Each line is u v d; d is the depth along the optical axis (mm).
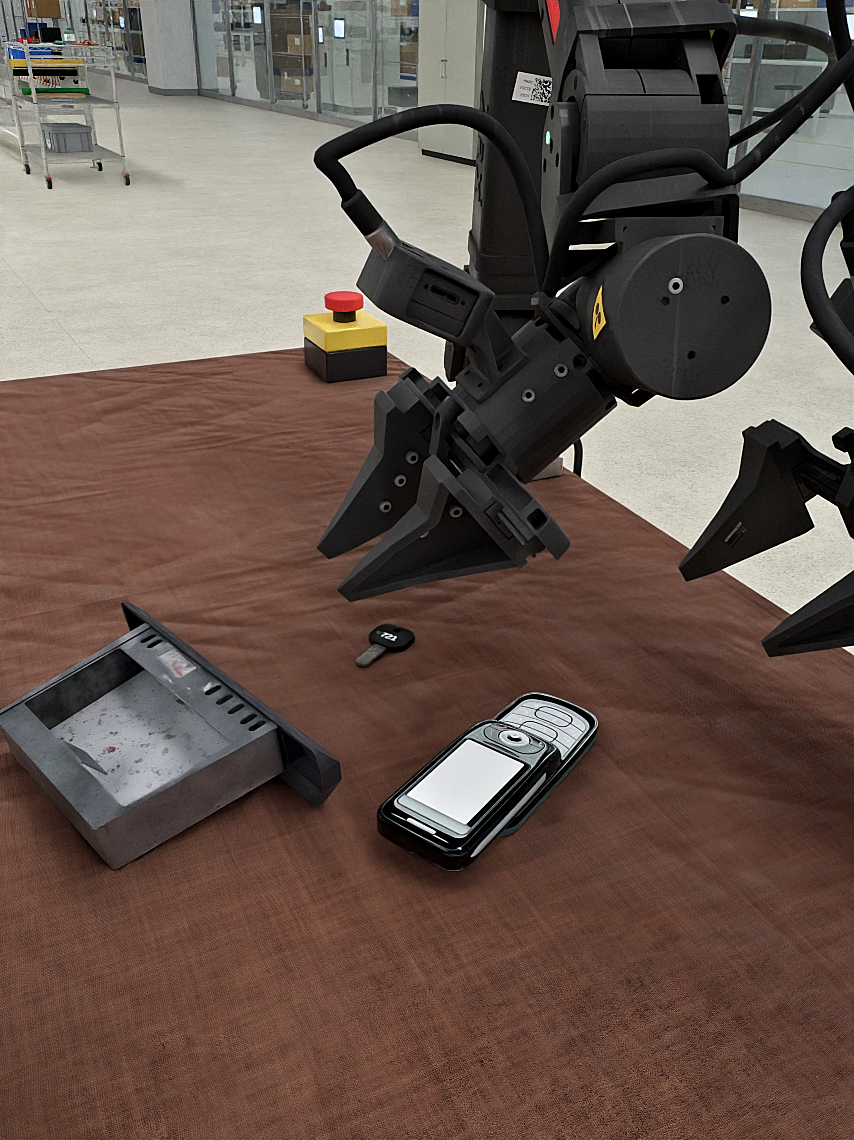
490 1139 336
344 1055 362
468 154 8998
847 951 406
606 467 2936
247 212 6730
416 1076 355
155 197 7214
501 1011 378
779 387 3606
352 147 391
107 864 441
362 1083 352
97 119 12425
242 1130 337
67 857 445
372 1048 364
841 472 493
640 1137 337
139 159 9091
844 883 438
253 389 1012
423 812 439
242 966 395
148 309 4457
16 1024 372
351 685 562
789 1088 354
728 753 514
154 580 664
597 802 480
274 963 396
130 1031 369
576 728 513
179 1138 335
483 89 667
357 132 390
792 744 521
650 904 425
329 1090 350
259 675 569
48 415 936
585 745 504
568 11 455
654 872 441
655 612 636
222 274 5091
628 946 406
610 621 626
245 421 931
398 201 7240
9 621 617
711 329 388
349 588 467
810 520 538
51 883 431
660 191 421
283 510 762
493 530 435
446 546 466
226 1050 363
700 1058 363
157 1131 337
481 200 694
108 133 11006
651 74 428
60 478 809
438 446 466
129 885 431
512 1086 352
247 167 8750
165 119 12624
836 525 2611
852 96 472
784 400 3481
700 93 447
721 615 634
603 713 542
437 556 469
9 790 483
